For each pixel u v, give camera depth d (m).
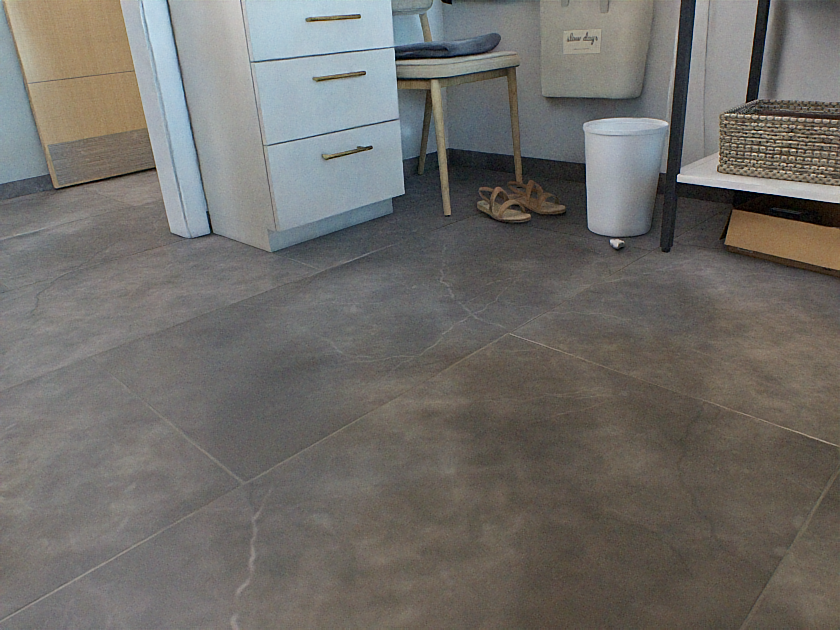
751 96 1.793
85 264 1.859
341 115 1.814
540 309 1.373
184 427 1.048
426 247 1.793
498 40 2.087
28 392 1.186
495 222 1.965
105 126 2.930
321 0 1.673
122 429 1.053
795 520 0.769
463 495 0.854
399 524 0.812
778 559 0.717
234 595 0.724
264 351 1.278
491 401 1.057
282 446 0.983
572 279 1.513
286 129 1.701
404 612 0.689
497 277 1.551
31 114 2.759
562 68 2.089
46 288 1.696
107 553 0.797
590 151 1.720
